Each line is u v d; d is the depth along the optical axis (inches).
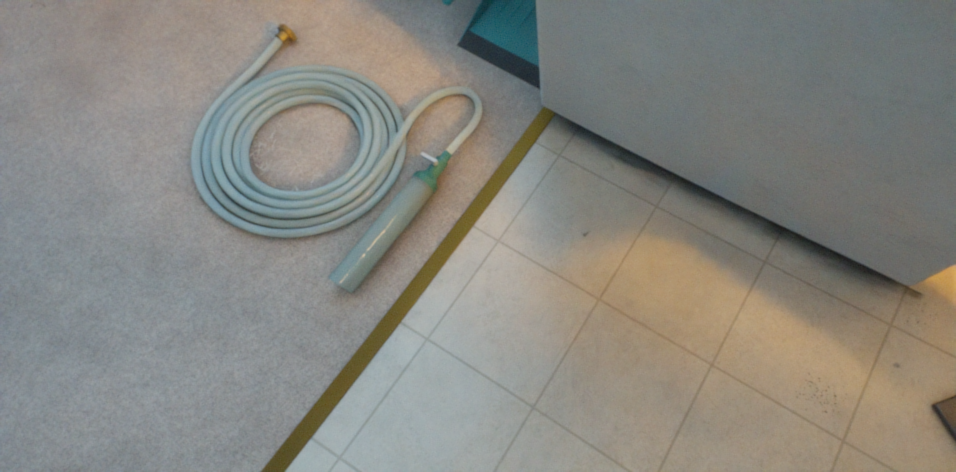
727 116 31.41
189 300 37.46
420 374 35.43
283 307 37.22
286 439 33.96
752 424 34.17
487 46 45.33
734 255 38.46
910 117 25.47
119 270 38.28
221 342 36.36
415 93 43.88
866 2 22.35
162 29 46.05
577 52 34.01
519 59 44.77
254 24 46.34
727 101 30.47
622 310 36.97
